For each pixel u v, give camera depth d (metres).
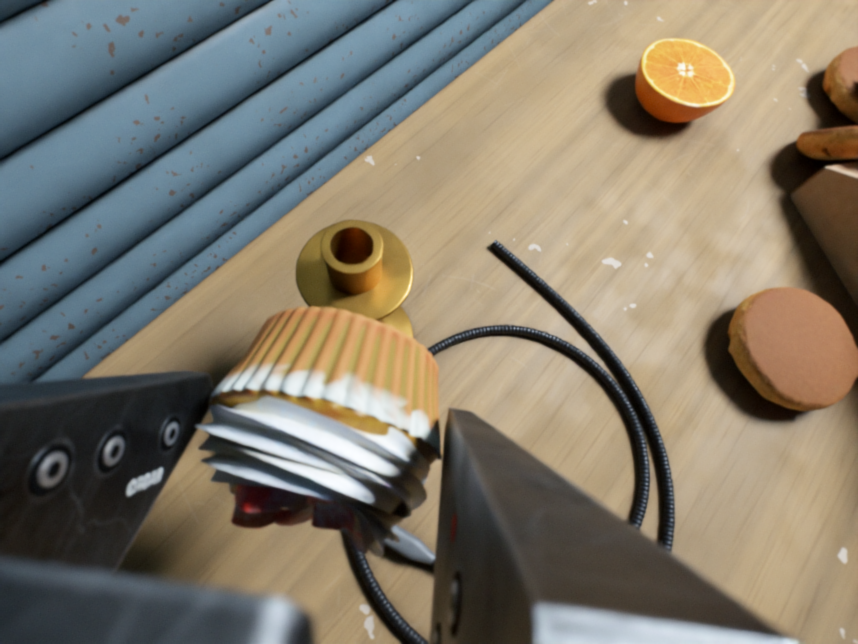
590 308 0.302
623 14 0.410
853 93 0.365
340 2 0.474
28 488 0.070
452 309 0.292
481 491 0.058
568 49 0.387
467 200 0.323
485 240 0.313
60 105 0.336
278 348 0.114
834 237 0.326
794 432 0.284
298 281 0.192
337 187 0.317
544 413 0.274
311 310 0.120
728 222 0.337
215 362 0.266
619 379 0.286
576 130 0.356
